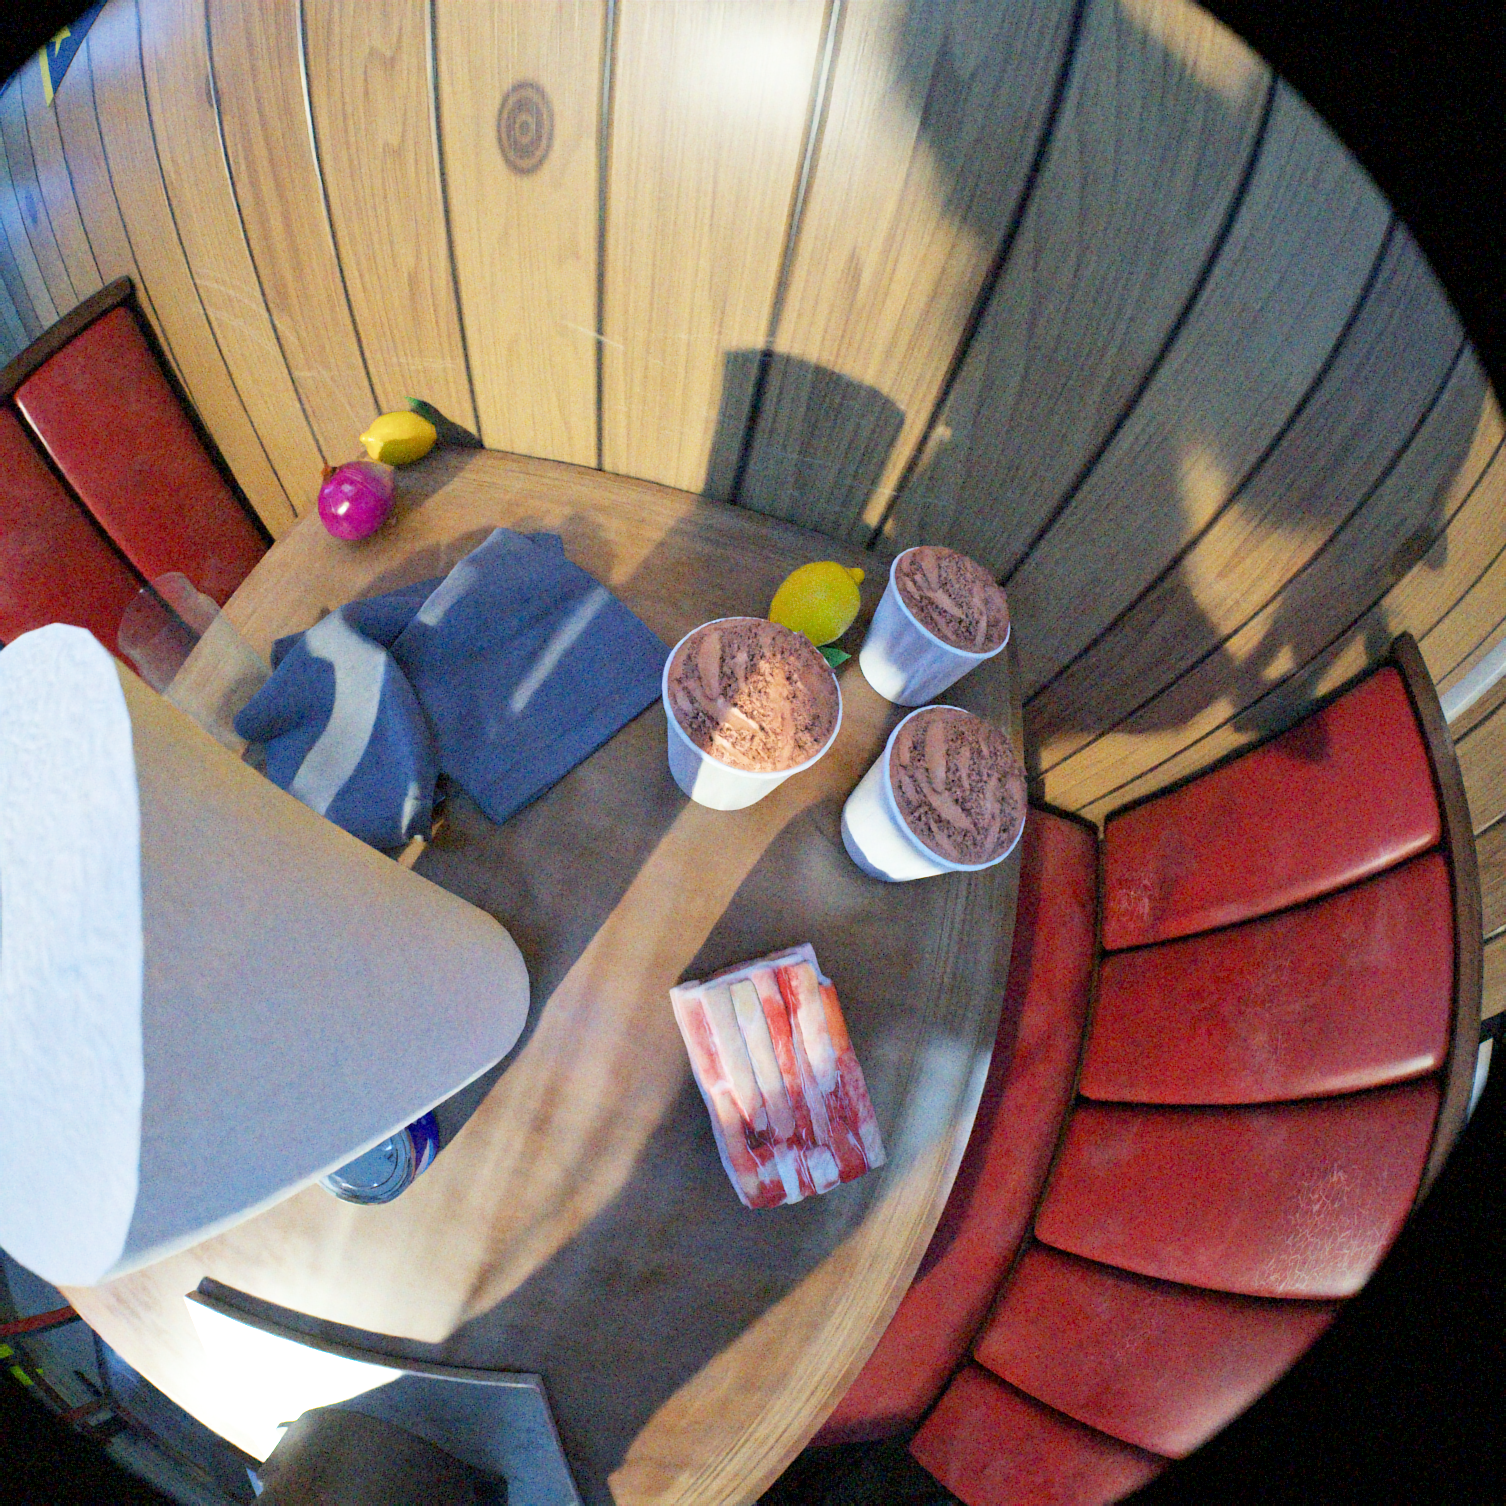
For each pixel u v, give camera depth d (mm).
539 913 303
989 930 307
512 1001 230
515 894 308
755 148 194
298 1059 60
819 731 256
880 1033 276
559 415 449
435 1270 187
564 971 289
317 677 328
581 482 480
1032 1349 187
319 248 302
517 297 343
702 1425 126
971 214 181
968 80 94
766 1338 171
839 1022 230
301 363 438
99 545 452
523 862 317
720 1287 194
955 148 144
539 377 415
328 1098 67
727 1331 176
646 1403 139
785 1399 137
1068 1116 502
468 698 355
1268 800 329
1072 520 340
